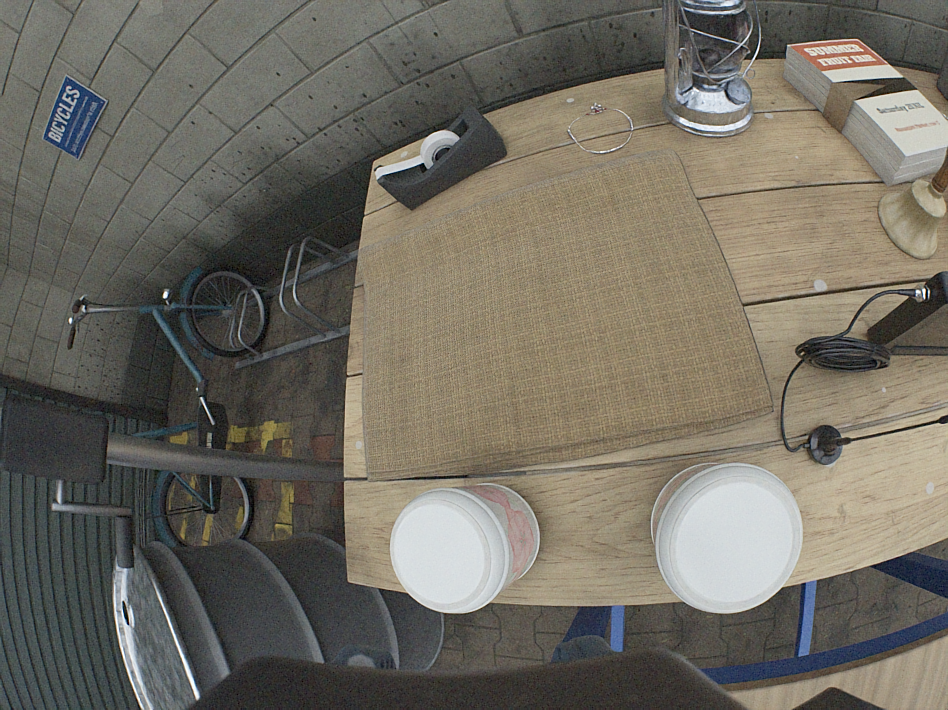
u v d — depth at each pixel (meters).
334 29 0.702
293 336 1.732
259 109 0.901
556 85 0.972
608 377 0.314
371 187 0.515
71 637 1.045
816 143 0.279
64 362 1.476
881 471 0.207
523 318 0.358
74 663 0.968
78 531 1.398
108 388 1.804
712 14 0.199
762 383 0.263
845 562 0.203
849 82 0.220
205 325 2.229
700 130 0.329
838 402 0.237
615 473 0.299
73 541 1.348
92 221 1.074
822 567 0.211
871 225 0.243
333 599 0.793
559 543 0.302
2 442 0.151
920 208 0.184
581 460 0.313
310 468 0.588
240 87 0.796
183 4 0.448
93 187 0.903
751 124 0.314
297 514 1.462
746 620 0.785
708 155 0.327
